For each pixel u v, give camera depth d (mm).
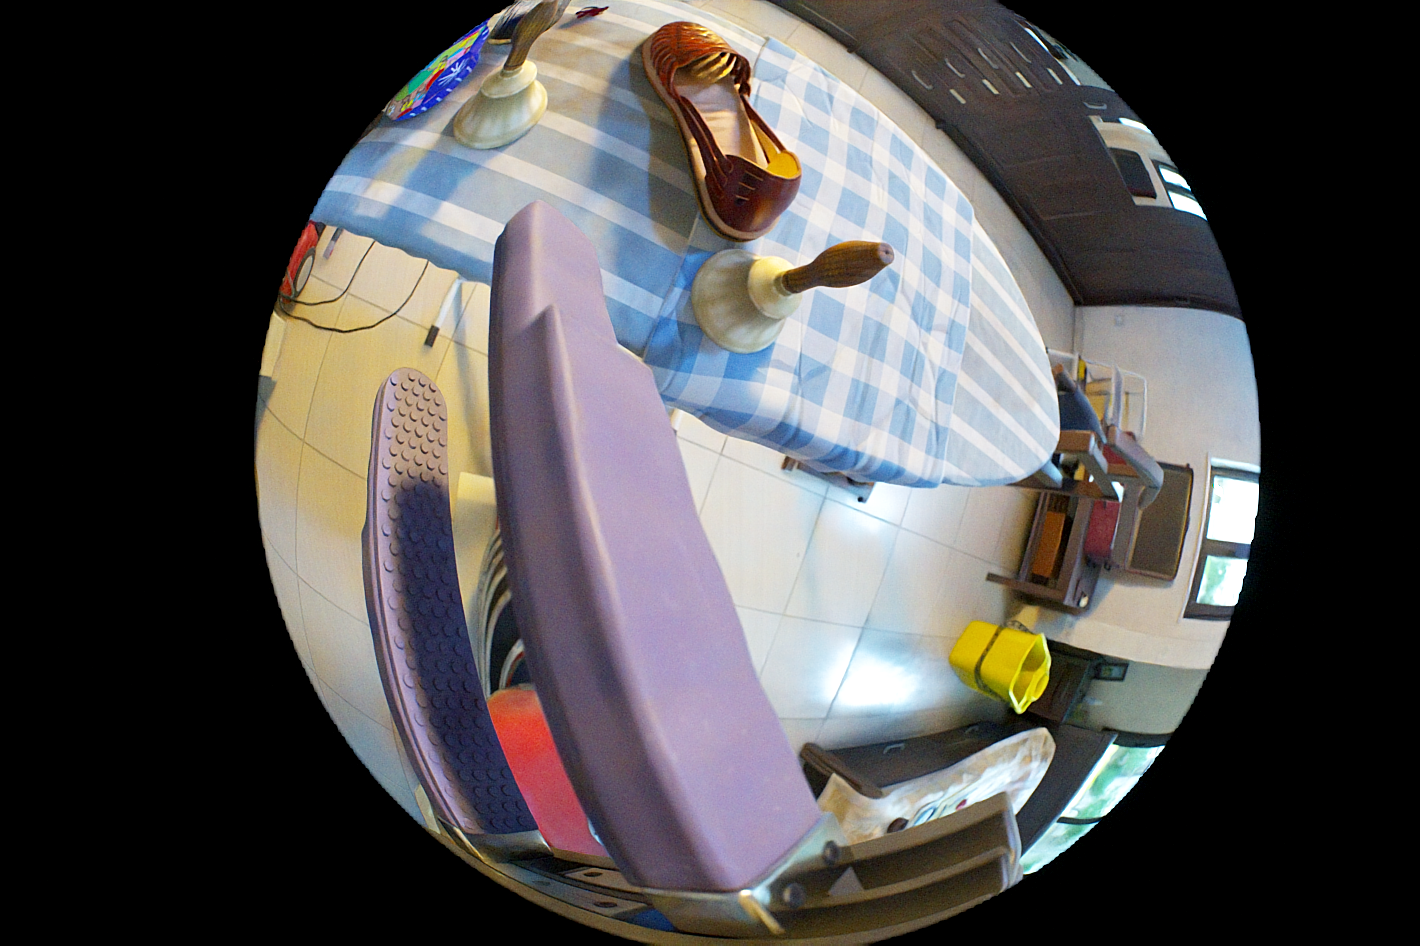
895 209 455
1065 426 1005
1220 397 1507
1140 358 2191
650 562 51
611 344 71
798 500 1538
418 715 59
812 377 411
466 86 217
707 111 321
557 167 283
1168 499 1792
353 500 838
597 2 251
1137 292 2162
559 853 67
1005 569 2310
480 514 913
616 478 55
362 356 830
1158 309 2072
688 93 314
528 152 268
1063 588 1815
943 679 2115
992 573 2175
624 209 315
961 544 2040
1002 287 573
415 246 237
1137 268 1958
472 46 161
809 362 408
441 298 944
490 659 549
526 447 53
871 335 444
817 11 1281
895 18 1173
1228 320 1355
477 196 255
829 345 418
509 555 51
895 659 1878
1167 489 1811
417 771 53
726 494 1405
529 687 432
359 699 764
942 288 498
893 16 1164
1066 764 2029
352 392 822
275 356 537
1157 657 1416
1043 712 2301
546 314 60
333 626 755
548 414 53
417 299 906
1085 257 2224
